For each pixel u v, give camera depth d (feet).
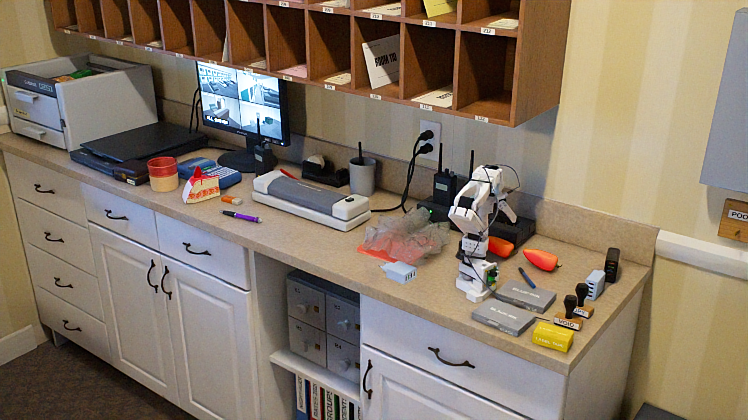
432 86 6.010
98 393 8.841
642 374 6.113
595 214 5.809
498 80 5.870
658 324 5.869
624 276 5.550
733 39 4.650
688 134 5.228
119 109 8.278
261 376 6.988
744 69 4.669
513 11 5.689
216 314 6.984
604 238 5.831
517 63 4.998
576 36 5.486
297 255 5.845
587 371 5.093
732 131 4.836
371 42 5.984
